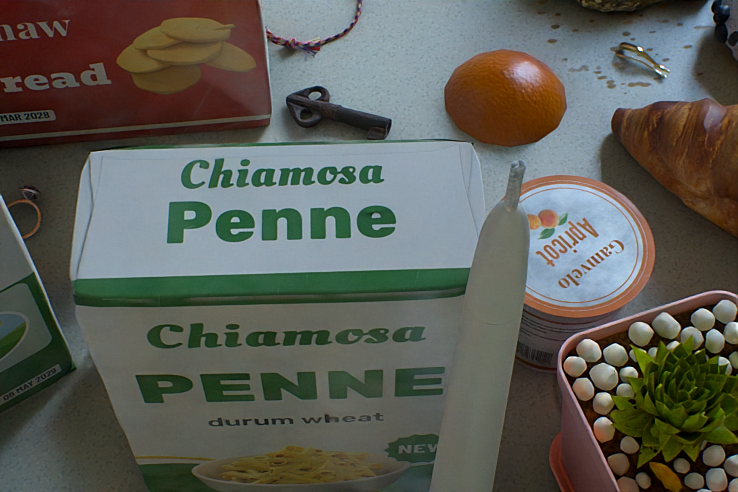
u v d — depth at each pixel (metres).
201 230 0.353
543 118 0.605
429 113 0.616
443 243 0.350
